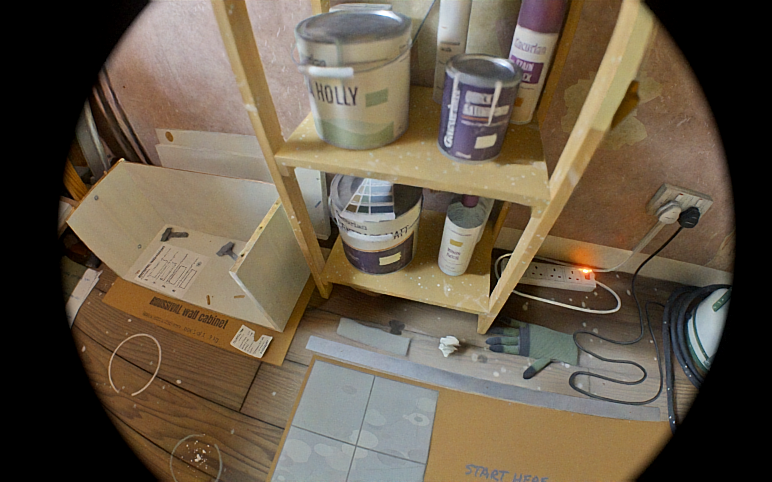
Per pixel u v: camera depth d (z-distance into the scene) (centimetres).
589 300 80.2
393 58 37.0
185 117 80.7
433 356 71.3
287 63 62.2
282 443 58.8
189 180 73.4
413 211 59.7
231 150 83.5
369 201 58.9
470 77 34.7
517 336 73.4
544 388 66.1
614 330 74.3
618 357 69.8
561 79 51.9
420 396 65.2
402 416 62.6
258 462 56.4
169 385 65.3
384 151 44.9
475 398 64.9
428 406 63.8
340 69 34.5
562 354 69.5
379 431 60.6
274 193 69.2
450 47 46.3
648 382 65.2
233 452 57.3
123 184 77.5
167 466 53.5
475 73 35.8
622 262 83.2
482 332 73.9
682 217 62.1
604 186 66.5
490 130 38.7
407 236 64.2
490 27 48.5
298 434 59.9
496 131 39.2
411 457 57.5
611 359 68.9
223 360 69.9
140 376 65.9
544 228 42.5
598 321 76.1
